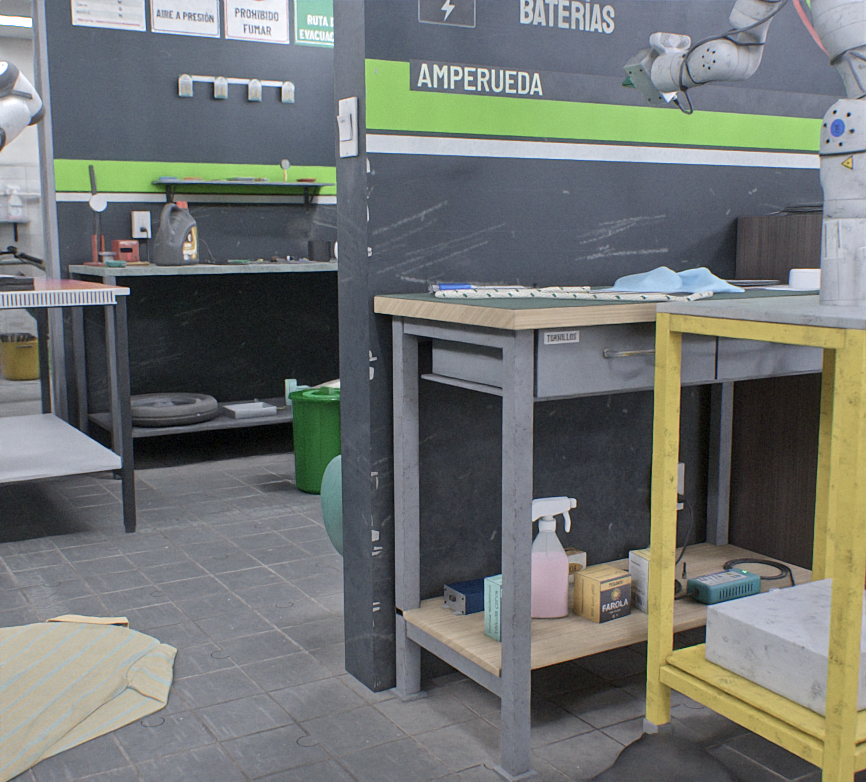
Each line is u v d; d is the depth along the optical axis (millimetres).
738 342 2044
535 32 2268
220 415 4757
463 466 2314
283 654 2484
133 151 4812
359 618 2305
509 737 1895
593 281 2430
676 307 1784
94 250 4666
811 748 1601
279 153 5162
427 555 2296
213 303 5090
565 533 2483
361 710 2188
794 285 2281
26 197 7638
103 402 4886
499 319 1764
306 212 5267
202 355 5095
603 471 2517
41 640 2546
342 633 2613
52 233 4680
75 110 4665
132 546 3365
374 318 2159
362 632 2298
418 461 2180
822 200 2778
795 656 1702
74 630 2623
